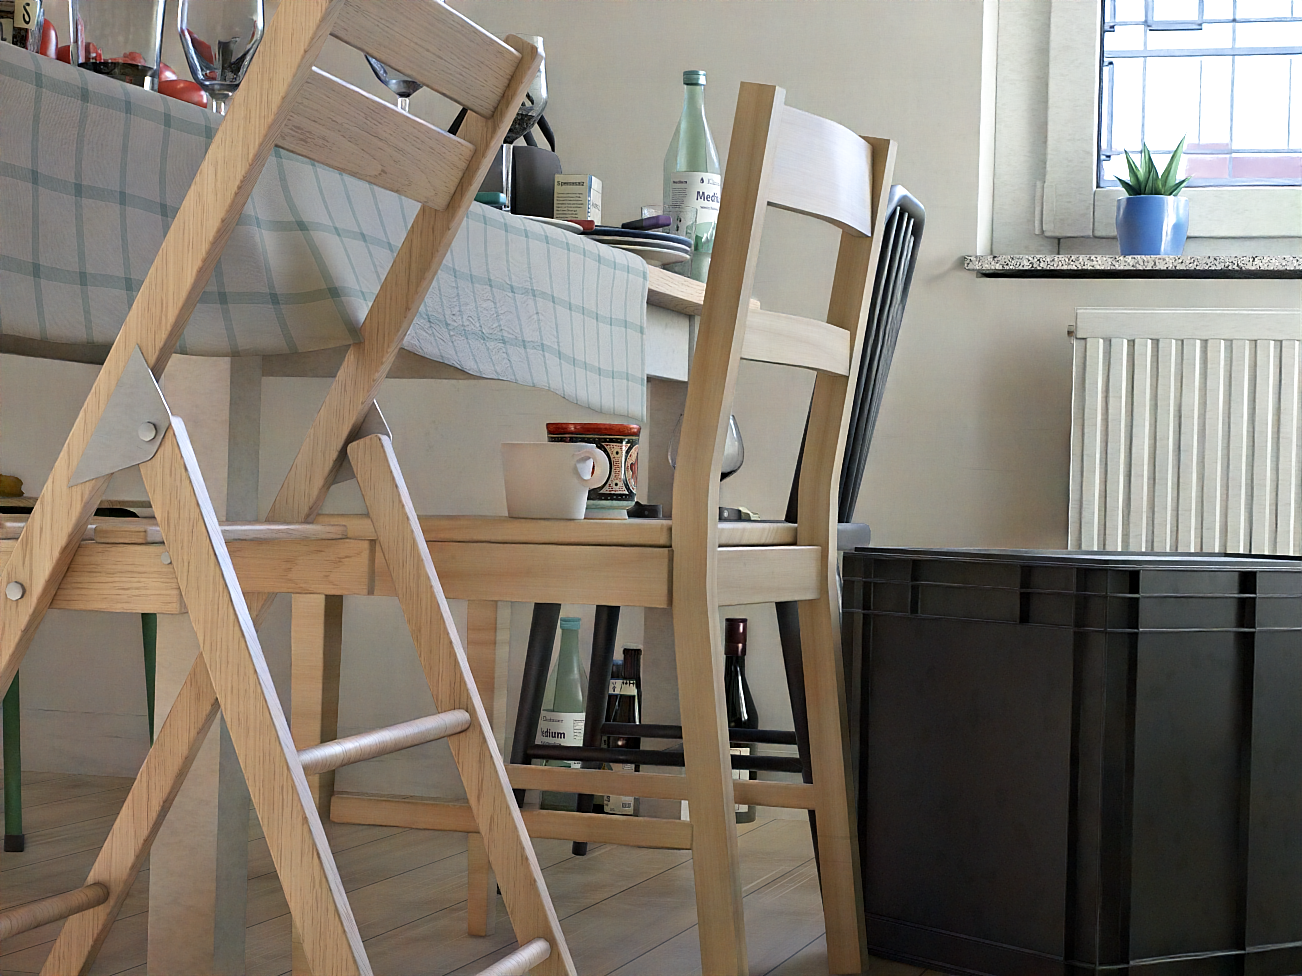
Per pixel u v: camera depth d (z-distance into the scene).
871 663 2.722
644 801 3.500
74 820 3.619
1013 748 2.544
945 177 3.816
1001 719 2.559
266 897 2.988
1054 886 2.493
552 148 3.486
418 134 1.843
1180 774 2.507
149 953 2.139
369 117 1.742
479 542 2.368
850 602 2.749
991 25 3.874
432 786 4.022
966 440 3.803
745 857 3.436
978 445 3.798
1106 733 2.448
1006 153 3.921
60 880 3.071
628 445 2.531
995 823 2.563
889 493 3.835
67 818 3.638
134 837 2.030
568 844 3.515
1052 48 3.884
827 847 2.605
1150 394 3.626
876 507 3.840
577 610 3.970
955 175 3.812
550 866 3.302
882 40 3.845
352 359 1.994
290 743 1.586
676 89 3.934
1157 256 3.689
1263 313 3.578
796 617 2.998
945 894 2.620
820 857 2.608
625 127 3.956
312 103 1.642
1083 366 3.652
